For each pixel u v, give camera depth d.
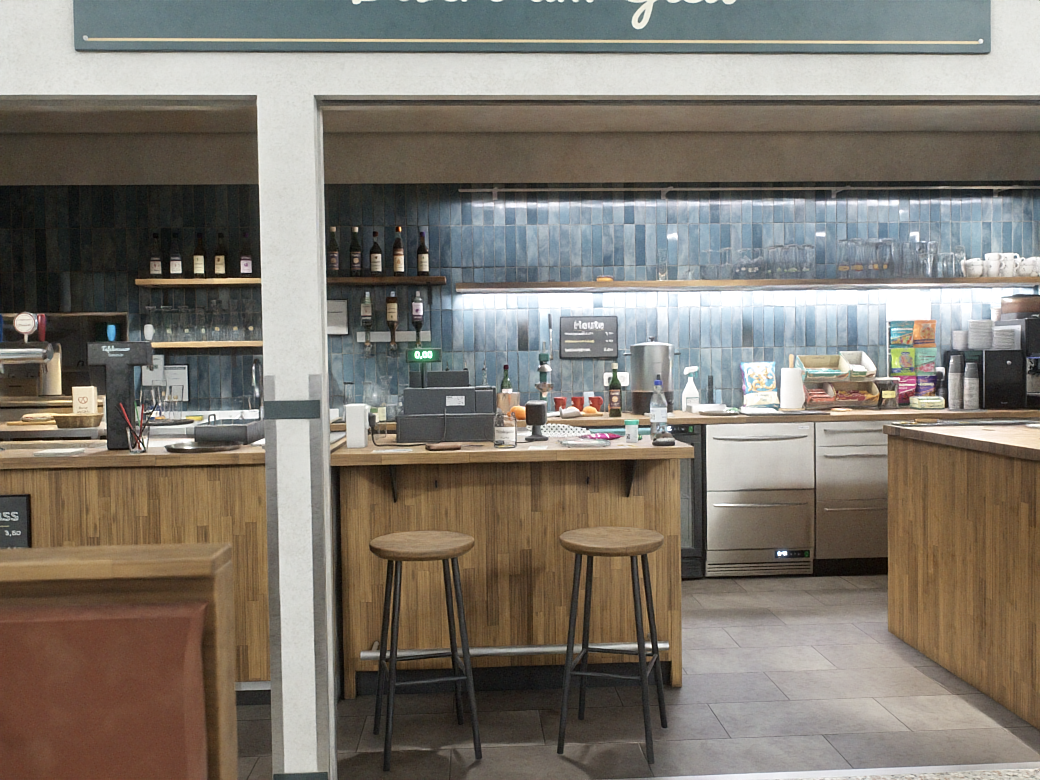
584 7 2.506
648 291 5.627
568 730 3.051
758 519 5.065
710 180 5.629
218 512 3.252
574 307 5.605
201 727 1.160
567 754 2.866
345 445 3.441
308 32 2.468
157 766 1.134
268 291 2.501
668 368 5.244
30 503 3.215
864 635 4.030
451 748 2.924
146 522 3.239
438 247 5.549
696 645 3.927
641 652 2.788
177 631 1.129
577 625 3.406
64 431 4.825
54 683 1.127
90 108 2.592
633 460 3.226
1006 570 3.166
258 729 3.099
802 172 5.659
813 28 2.543
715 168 5.628
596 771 2.745
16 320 3.375
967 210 5.723
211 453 3.217
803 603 4.563
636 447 3.195
